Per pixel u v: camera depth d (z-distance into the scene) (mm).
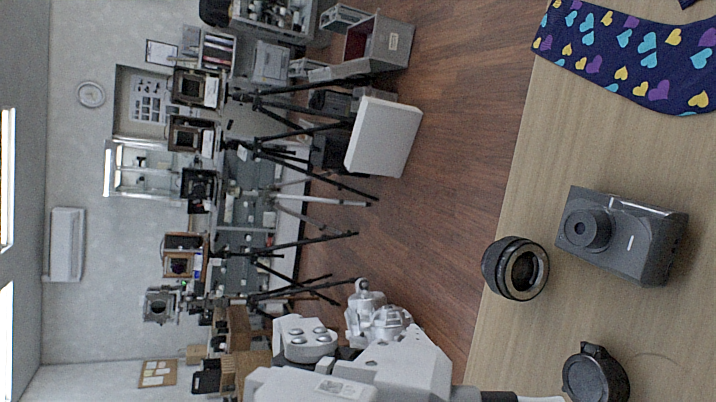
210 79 2221
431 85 2176
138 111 4856
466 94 1885
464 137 1872
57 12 4169
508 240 397
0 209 3437
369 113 2124
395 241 2405
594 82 375
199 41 4444
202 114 5132
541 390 403
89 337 4955
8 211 3673
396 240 2394
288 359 156
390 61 2382
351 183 3140
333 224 3447
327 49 4042
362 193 2633
